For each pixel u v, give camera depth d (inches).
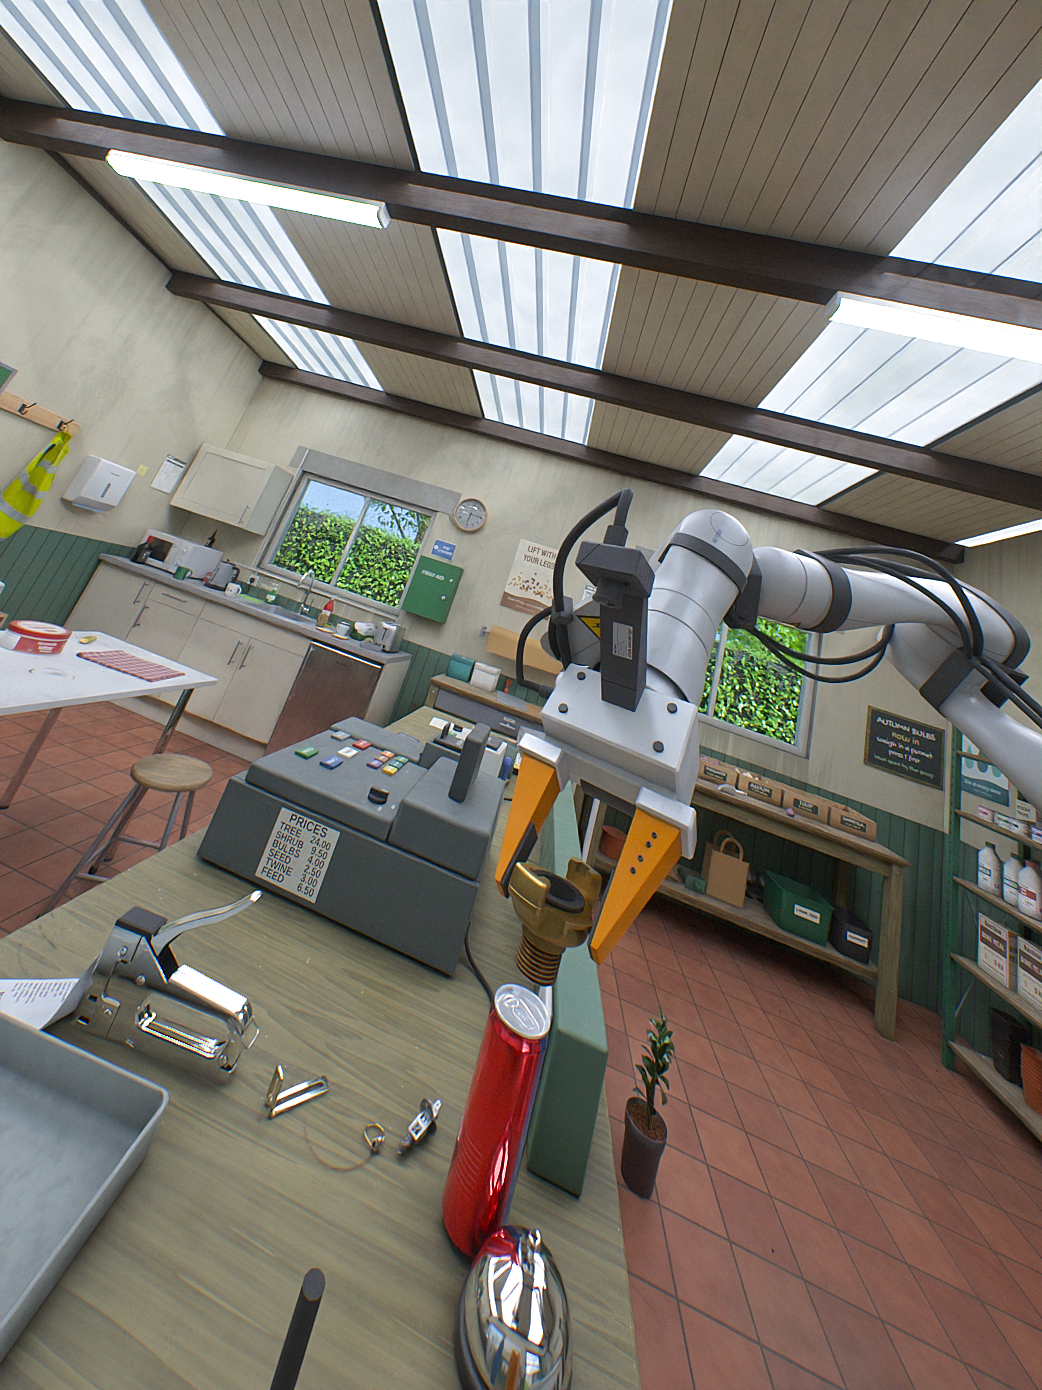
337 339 151.47
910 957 116.79
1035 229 60.94
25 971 18.20
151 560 147.22
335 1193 14.80
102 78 86.72
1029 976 87.67
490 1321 12.25
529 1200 16.32
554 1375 11.84
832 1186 61.00
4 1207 12.23
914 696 134.82
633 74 59.25
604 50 59.21
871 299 67.47
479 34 61.17
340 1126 16.62
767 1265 49.91
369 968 23.72
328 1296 12.68
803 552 18.88
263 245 116.33
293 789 28.09
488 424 167.20
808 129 58.06
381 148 79.58
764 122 58.84
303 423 177.22
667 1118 62.70
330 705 121.81
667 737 10.33
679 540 15.84
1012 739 16.34
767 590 17.05
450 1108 18.43
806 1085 76.54
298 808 27.62
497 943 28.70
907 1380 44.49
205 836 27.47
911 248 68.04
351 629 139.47
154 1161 14.15
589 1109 17.55
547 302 104.92
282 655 128.20
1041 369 79.51
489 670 135.86
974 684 18.48
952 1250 58.00
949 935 99.45
